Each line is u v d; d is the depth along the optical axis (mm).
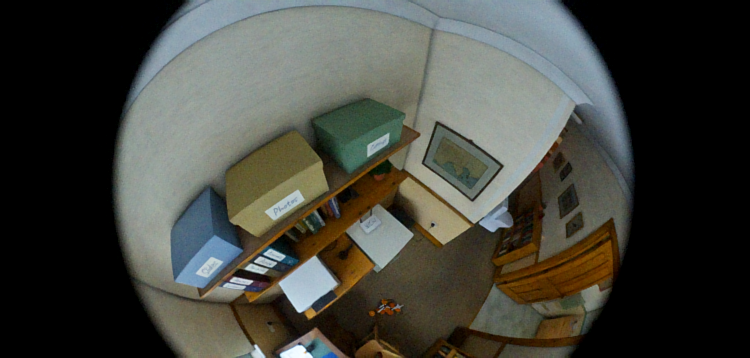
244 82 266
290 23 228
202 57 103
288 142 447
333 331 1020
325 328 971
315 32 305
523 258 1236
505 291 1374
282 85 370
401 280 1737
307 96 468
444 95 872
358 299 1566
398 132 643
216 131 276
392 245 1370
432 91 919
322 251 1289
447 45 607
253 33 176
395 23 440
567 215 718
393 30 469
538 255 957
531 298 939
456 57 628
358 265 1233
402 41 549
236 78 237
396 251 1334
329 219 828
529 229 1328
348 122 520
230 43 147
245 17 115
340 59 447
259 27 174
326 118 539
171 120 113
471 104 765
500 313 1202
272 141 454
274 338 763
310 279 962
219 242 256
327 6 243
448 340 1098
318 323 1301
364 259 1270
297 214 454
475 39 454
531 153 584
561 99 253
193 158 236
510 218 1854
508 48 343
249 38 180
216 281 252
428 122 1114
